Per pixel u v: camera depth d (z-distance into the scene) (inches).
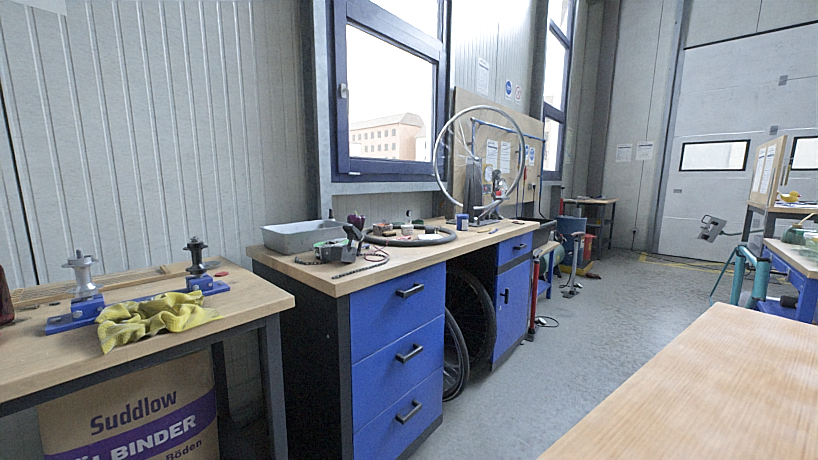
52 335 22.66
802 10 141.19
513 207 141.58
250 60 51.51
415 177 80.08
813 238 46.35
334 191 60.73
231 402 55.26
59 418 27.87
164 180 44.65
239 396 56.23
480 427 55.36
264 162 55.05
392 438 43.12
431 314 47.09
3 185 34.09
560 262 150.68
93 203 39.49
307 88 59.54
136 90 41.36
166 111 43.97
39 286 32.58
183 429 32.85
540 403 61.39
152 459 31.24
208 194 49.02
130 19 40.19
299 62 57.90
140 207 43.01
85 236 39.25
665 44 174.19
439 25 82.02
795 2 142.30
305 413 41.97
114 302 28.63
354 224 60.11
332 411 36.70
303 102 58.92
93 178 39.22
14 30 33.49
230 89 49.75
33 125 35.17
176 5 43.53
